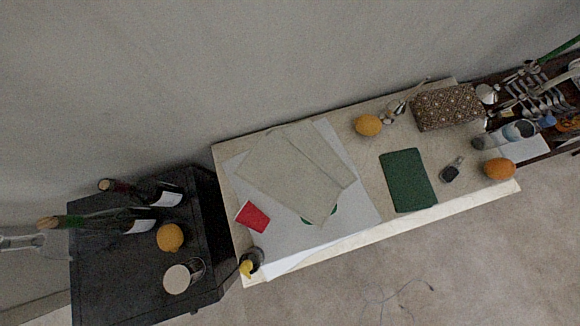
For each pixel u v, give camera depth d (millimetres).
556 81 611
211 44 362
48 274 980
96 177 707
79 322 628
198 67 400
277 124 753
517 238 1512
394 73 663
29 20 253
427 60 649
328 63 511
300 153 710
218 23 330
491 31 604
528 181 1622
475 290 1421
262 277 612
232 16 326
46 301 932
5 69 297
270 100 588
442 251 1482
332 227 650
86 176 678
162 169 818
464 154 719
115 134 517
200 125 599
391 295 1406
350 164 703
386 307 1384
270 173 691
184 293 652
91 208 714
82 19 269
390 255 1471
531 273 1454
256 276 613
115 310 637
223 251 813
